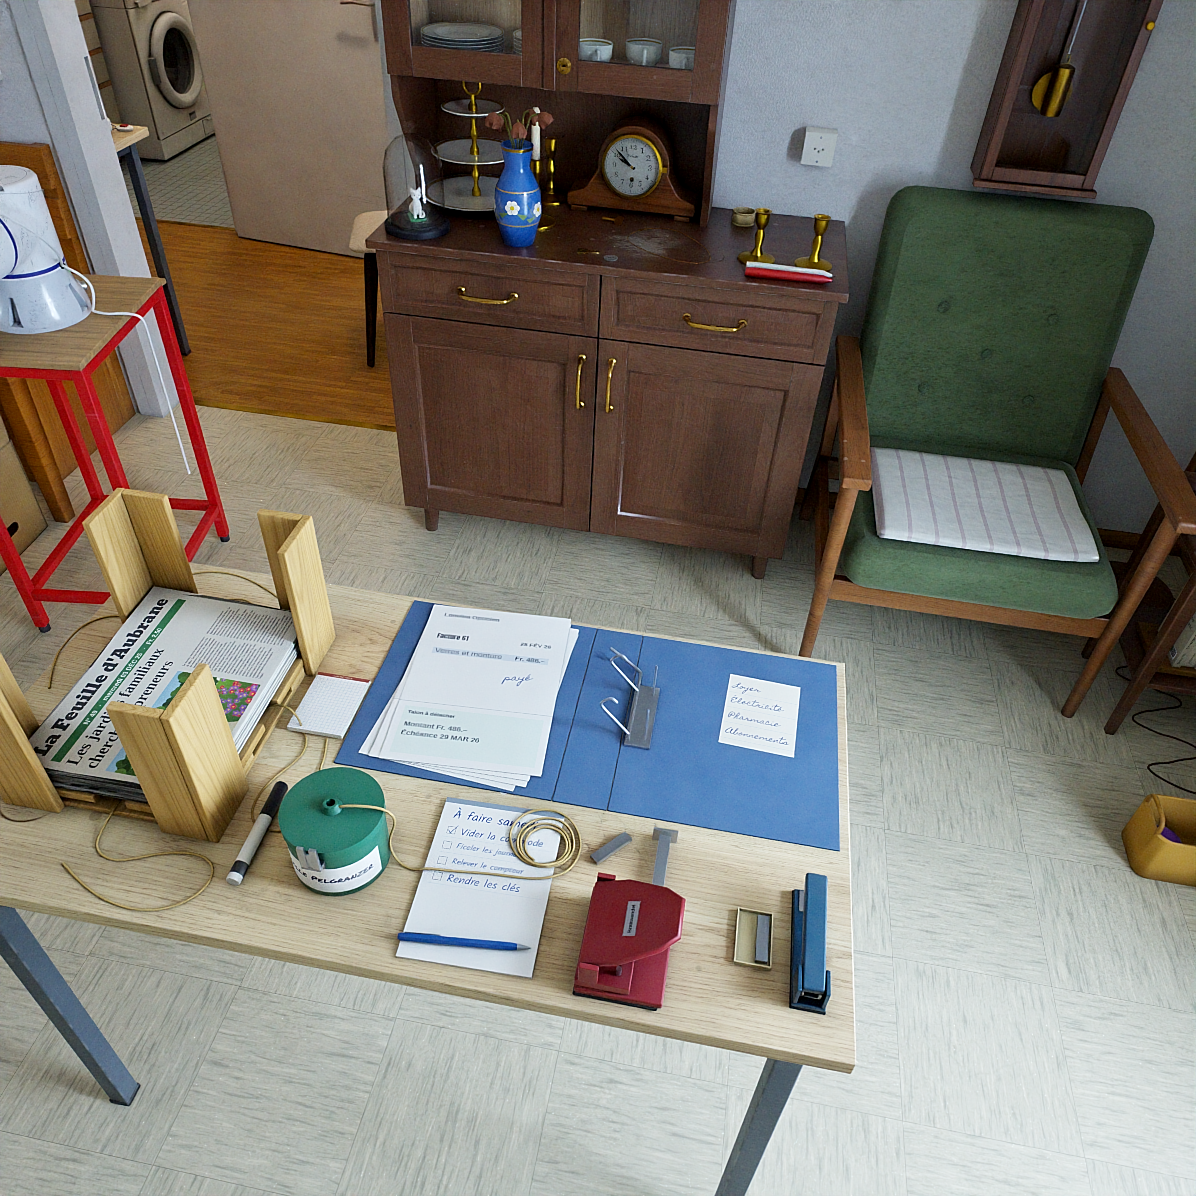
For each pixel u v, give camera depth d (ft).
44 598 7.543
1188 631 6.983
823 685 4.365
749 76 7.251
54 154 8.664
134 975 5.659
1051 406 7.716
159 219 14.753
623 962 3.078
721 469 7.836
